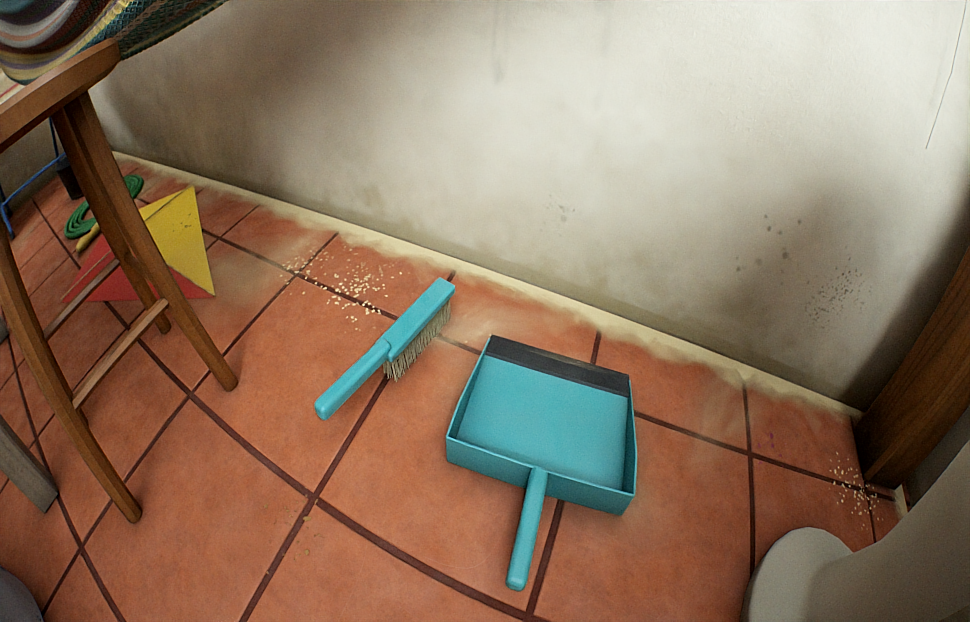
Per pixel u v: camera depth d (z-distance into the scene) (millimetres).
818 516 418
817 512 422
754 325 583
